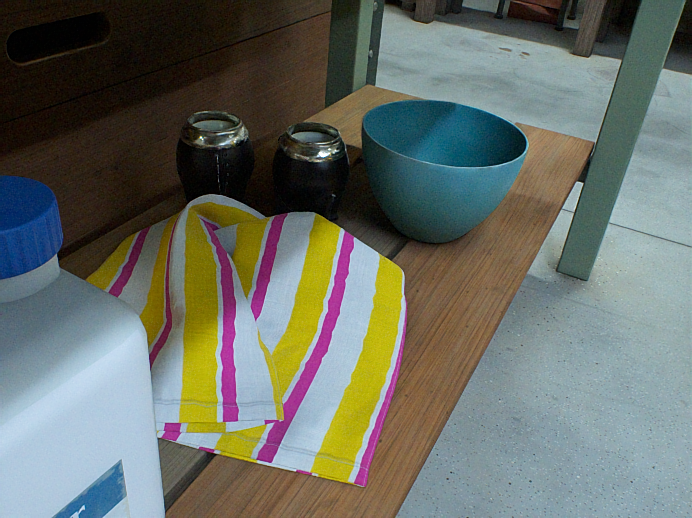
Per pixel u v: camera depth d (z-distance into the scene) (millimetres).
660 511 744
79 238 869
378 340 592
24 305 253
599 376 927
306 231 658
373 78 1554
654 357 973
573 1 2830
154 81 901
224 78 1041
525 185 906
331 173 697
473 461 781
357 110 1090
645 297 1104
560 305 1063
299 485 464
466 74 2064
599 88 2064
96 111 825
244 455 478
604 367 944
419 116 803
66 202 829
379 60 2108
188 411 501
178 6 895
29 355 234
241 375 539
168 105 943
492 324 638
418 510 717
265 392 530
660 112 1920
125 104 866
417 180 664
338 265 642
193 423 497
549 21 2754
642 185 1481
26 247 245
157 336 568
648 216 1355
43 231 250
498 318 648
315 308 608
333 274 634
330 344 586
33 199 257
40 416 230
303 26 1204
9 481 226
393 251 743
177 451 479
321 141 745
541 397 881
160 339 562
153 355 542
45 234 251
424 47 2284
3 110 707
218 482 460
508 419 842
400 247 763
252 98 1130
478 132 795
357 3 1091
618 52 2462
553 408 866
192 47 948
